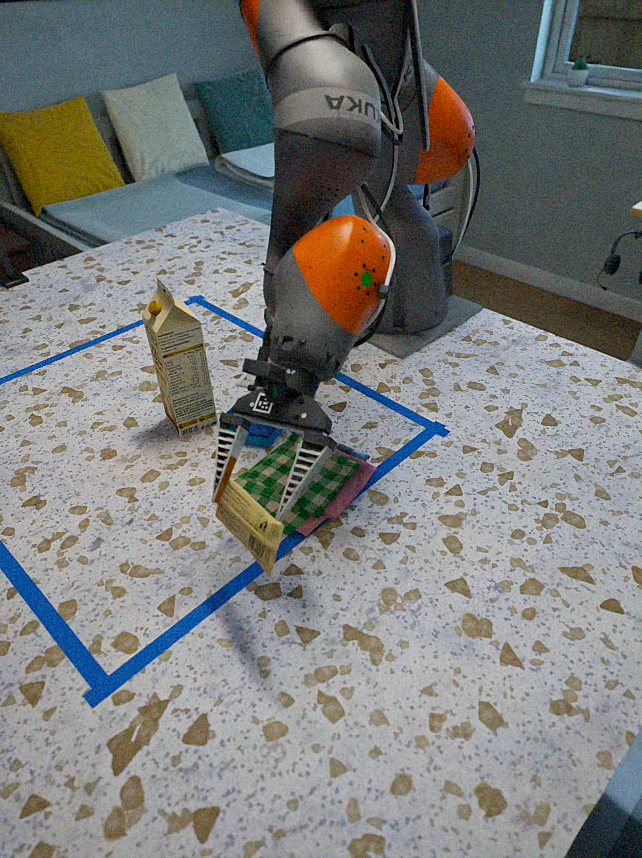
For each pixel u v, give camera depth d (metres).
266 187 2.680
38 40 2.444
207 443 1.040
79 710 0.686
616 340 2.754
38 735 0.665
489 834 0.583
